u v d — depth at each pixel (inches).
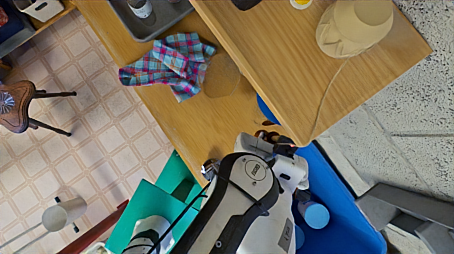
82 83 60.46
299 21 9.25
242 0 8.20
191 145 25.02
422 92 10.85
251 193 9.07
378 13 6.84
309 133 8.89
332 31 7.53
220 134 25.07
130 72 25.60
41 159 59.07
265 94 9.04
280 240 10.88
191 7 24.60
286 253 10.57
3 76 60.95
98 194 58.15
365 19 6.82
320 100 8.99
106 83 60.36
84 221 57.68
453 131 10.83
